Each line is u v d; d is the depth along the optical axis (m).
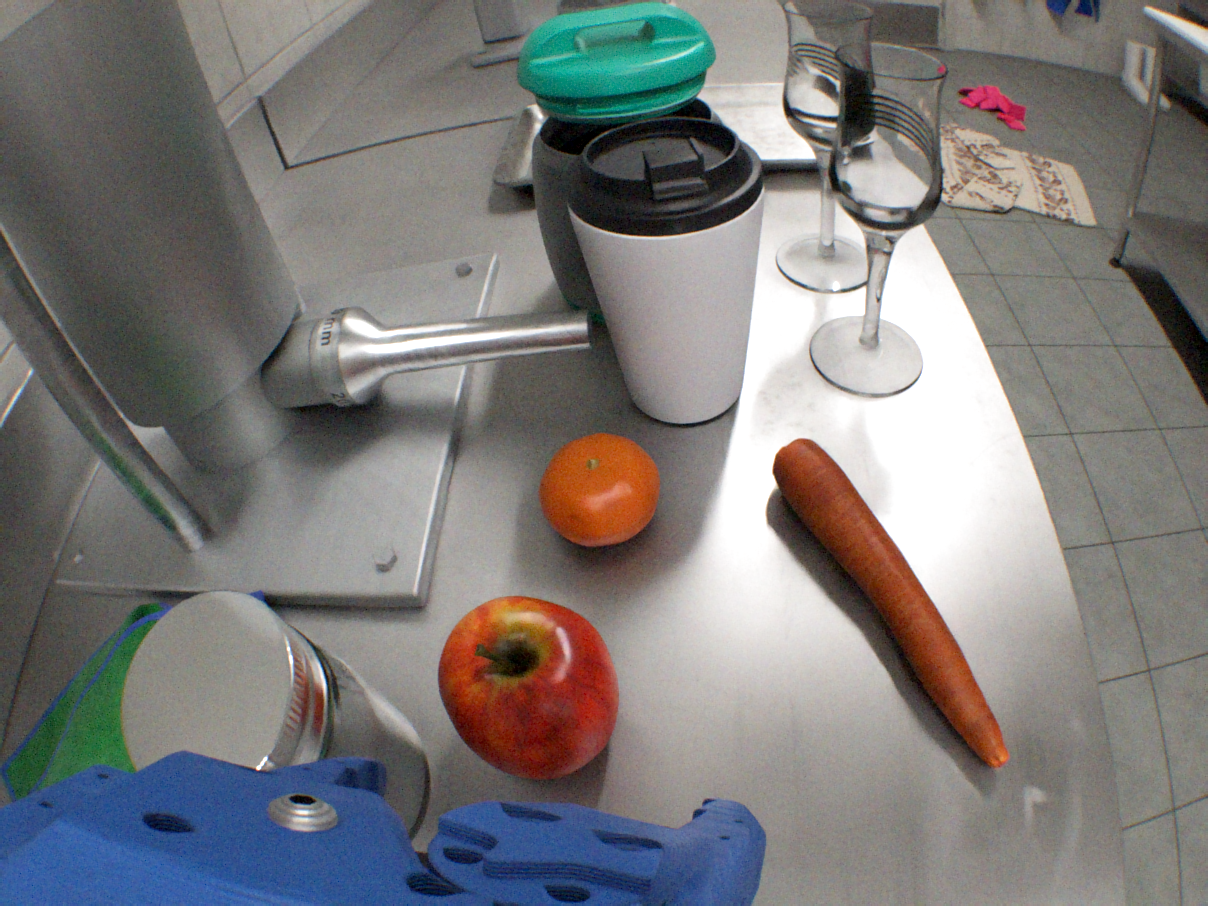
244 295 0.314
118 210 0.234
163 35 0.216
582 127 0.401
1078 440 1.381
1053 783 0.222
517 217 0.517
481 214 0.529
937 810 0.228
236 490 0.366
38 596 0.344
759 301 0.418
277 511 0.351
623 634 0.298
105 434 0.270
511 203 0.533
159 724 0.170
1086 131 2.358
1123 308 1.629
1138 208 1.955
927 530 0.306
